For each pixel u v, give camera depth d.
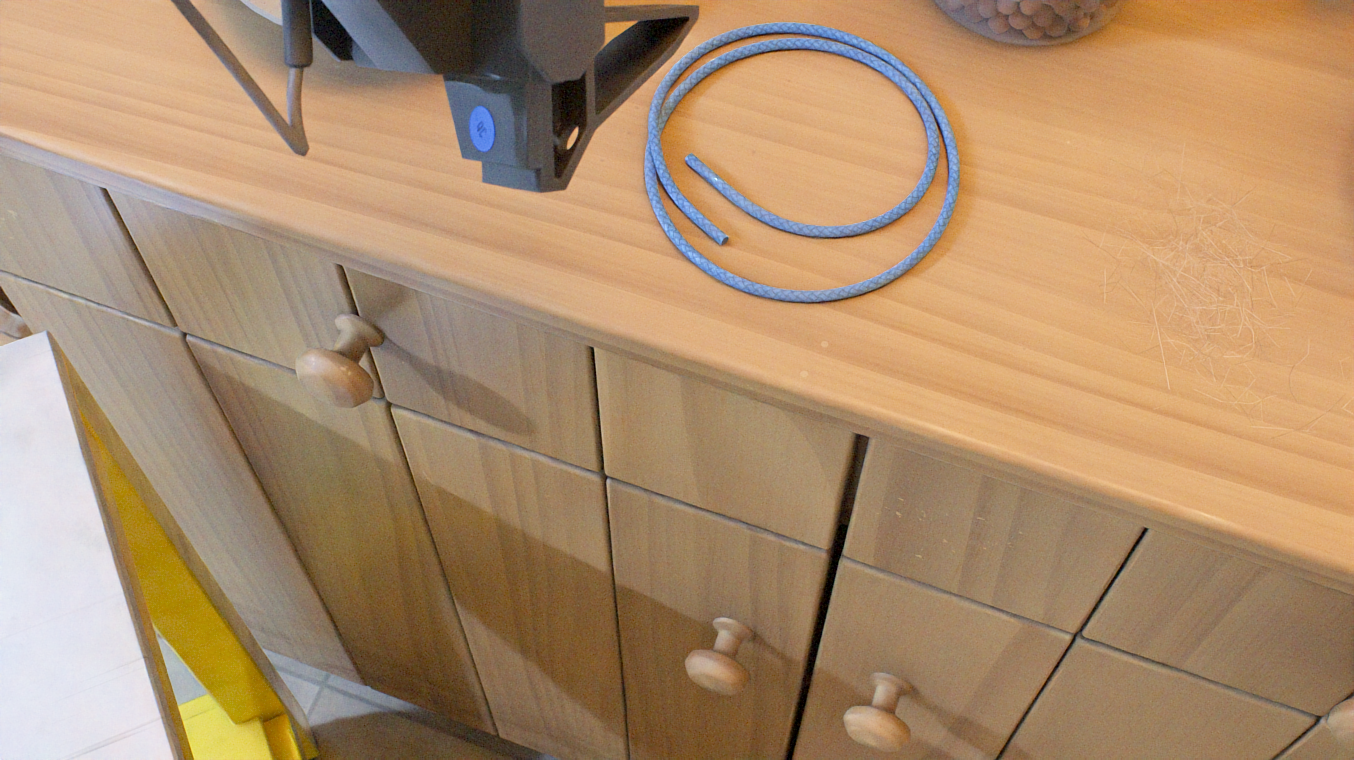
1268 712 0.692
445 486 0.811
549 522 0.802
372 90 0.633
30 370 0.737
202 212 0.619
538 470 0.750
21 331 1.199
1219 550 0.562
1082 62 0.642
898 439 0.576
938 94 0.634
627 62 0.391
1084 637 0.701
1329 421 0.568
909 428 0.568
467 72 0.352
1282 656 0.642
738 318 0.586
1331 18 0.654
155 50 0.642
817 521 0.689
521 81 0.340
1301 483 0.557
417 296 0.643
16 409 0.727
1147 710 0.737
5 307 1.208
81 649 0.675
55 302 0.787
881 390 0.572
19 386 0.733
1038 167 0.618
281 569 1.044
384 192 0.610
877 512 0.661
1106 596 0.655
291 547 0.996
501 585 0.912
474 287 0.594
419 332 0.670
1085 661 0.715
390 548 0.926
